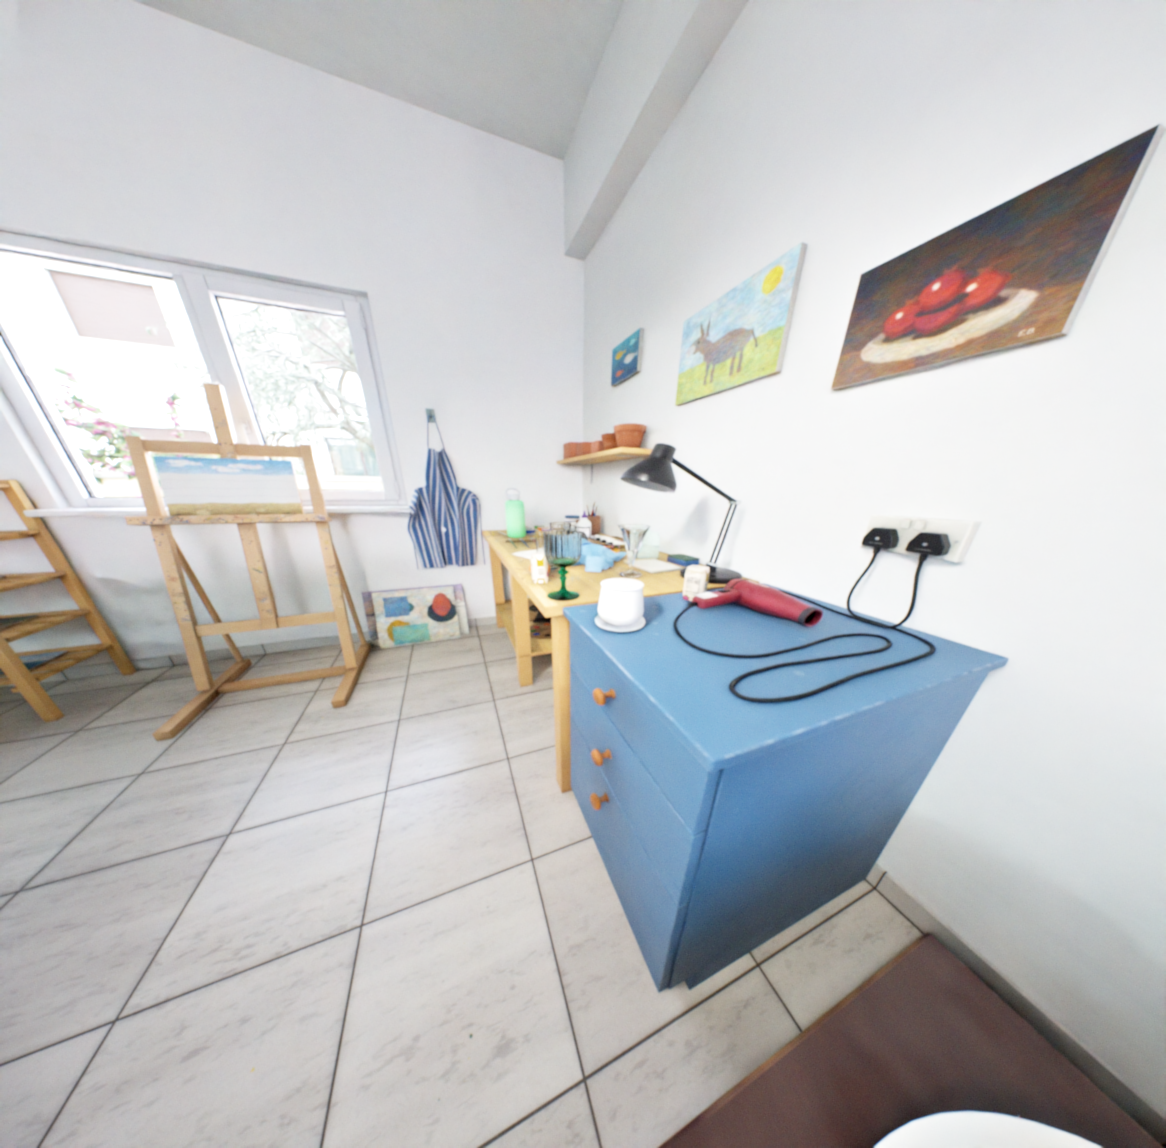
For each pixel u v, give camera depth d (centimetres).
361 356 150.9
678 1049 54.6
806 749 41.3
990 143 48.4
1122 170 38.9
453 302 153.7
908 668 49.5
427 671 163.8
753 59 77.4
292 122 119.6
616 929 69.3
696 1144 30.1
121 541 143.5
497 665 170.1
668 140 104.5
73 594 140.6
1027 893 55.3
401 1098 49.9
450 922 70.0
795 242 74.5
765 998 60.2
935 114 52.9
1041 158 44.8
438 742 118.9
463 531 187.9
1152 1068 46.6
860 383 66.1
